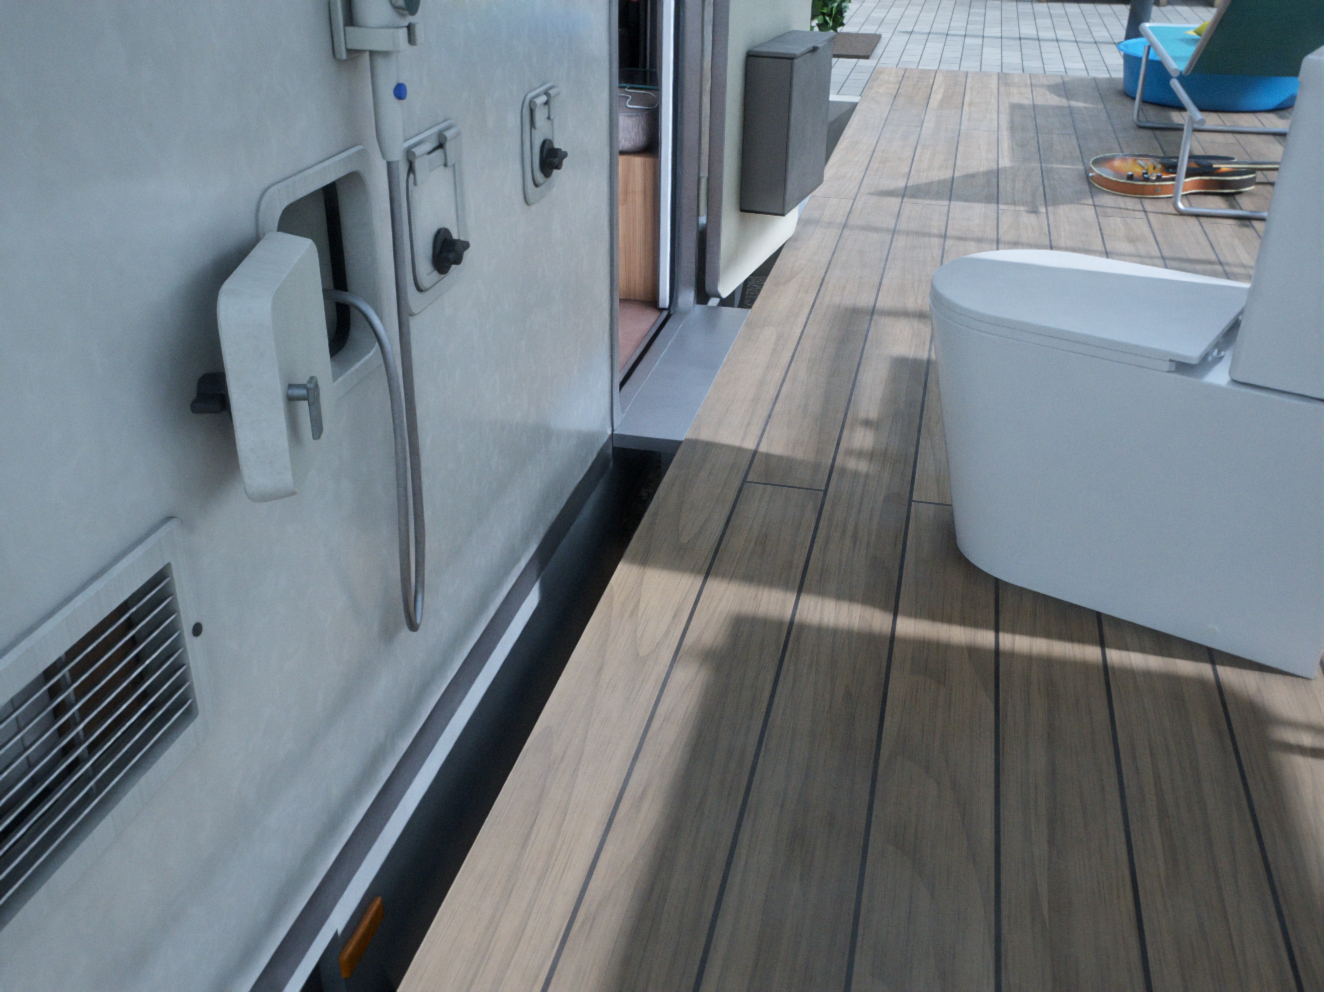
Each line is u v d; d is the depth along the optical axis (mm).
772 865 1418
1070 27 7588
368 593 1422
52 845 925
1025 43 7002
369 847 1512
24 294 839
